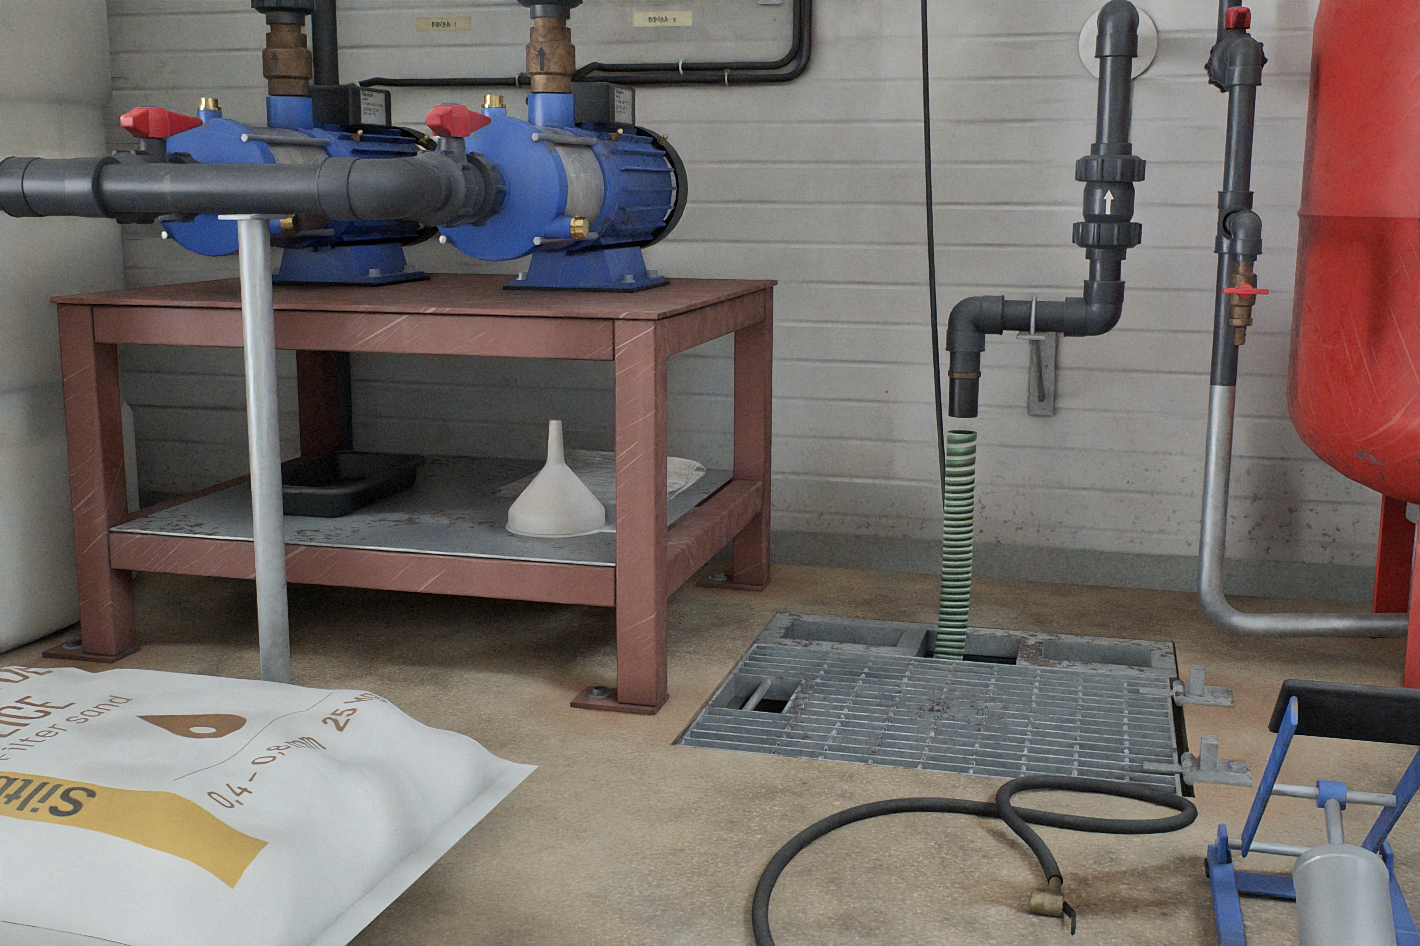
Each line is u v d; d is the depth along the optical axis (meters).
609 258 1.635
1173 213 1.811
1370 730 0.896
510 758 1.327
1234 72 1.450
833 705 1.473
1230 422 1.512
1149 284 1.832
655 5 1.924
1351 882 0.890
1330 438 1.485
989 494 1.926
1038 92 1.826
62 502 1.660
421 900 1.063
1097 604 1.824
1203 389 1.838
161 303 1.492
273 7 1.589
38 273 1.604
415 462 1.746
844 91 1.883
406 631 1.701
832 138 1.897
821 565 1.997
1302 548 1.842
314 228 1.614
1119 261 1.554
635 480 1.404
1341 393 1.457
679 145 1.948
